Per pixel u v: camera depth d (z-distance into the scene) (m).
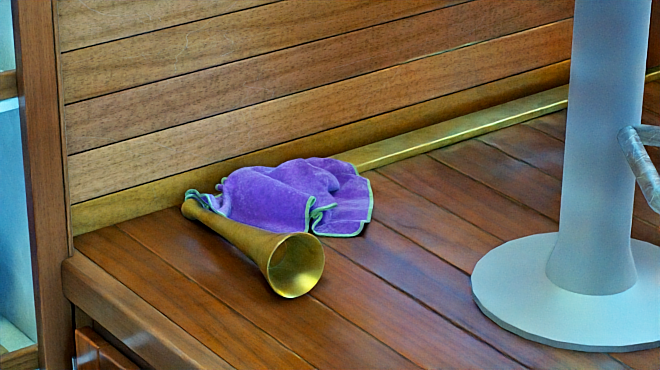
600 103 1.757
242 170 2.073
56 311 1.970
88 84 1.948
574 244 1.837
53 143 1.885
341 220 2.048
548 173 2.179
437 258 1.965
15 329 2.096
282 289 1.877
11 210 2.023
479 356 1.767
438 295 1.885
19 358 1.987
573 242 1.837
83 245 1.989
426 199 2.107
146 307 1.850
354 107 2.214
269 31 2.083
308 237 1.873
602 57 1.736
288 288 1.884
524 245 1.968
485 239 2.009
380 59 2.212
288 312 1.848
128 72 1.977
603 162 1.784
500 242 2.002
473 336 1.804
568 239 1.842
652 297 1.846
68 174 1.912
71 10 1.900
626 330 1.793
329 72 2.166
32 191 1.892
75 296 1.939
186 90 2.037
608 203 1.805
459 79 2.314
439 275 1.927
